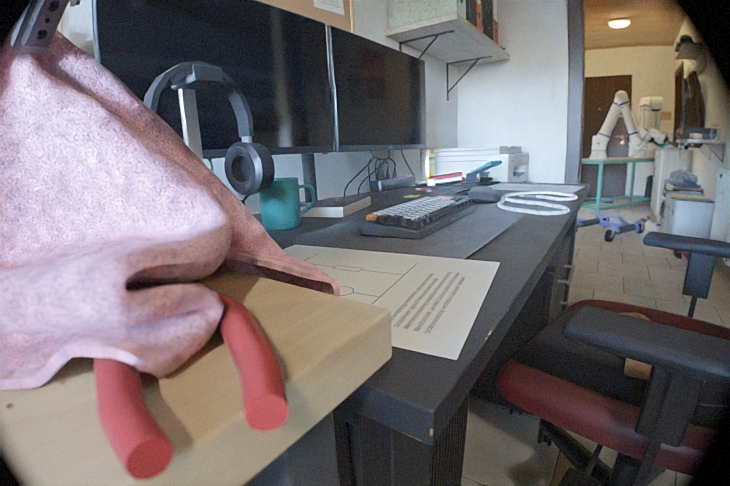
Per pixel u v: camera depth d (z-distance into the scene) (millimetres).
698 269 707
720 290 1902
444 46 1500
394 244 516
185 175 190
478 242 500
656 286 2072
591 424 484
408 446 249
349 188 1275
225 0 626
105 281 102
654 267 2402
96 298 101
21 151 167
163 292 118
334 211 795
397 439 232
